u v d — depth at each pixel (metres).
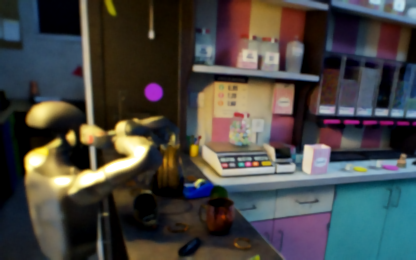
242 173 1.878
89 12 1.710
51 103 0.983
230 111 2.237
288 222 2.061
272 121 2.404
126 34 1.831
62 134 1.078
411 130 2.818
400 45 2.708
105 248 2.146
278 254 1.091
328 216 2.197
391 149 2.959
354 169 2.237
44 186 1.005
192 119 2.139
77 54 4.320
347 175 2.122
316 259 2.275
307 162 2.059
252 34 2.137
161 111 2.050
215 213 1.133
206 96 2.133
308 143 2.606
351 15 2.416
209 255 1.042
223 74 2.136
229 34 2.072
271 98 2.343
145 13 1.840
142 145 0.990
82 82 4.448
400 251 2.680
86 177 0.987
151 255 1.006
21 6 3.901
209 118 2.188
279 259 1.065
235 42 2.105
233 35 2.085
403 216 2.554
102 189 0.992
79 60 4.351
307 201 2.076
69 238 1.043
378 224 2.450
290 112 2.398
